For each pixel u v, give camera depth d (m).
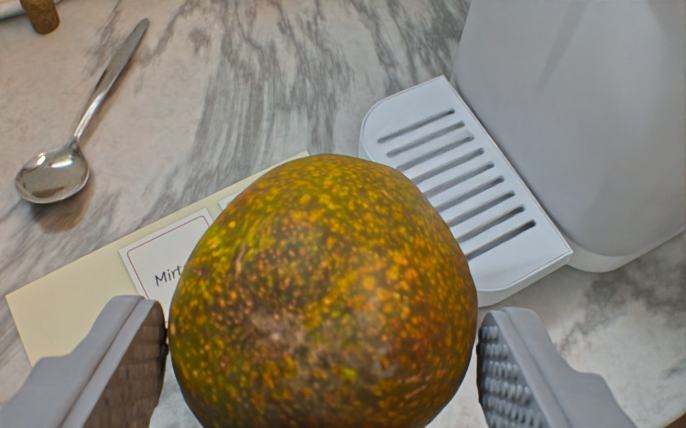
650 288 0.332
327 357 0.124
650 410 0.302
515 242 0.309
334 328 0.125
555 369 0.120
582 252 0.317
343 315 0.125
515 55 0.288
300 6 0.405
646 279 0.335
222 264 0.135
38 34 0.383
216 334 0.130
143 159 0.347
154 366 0.141
